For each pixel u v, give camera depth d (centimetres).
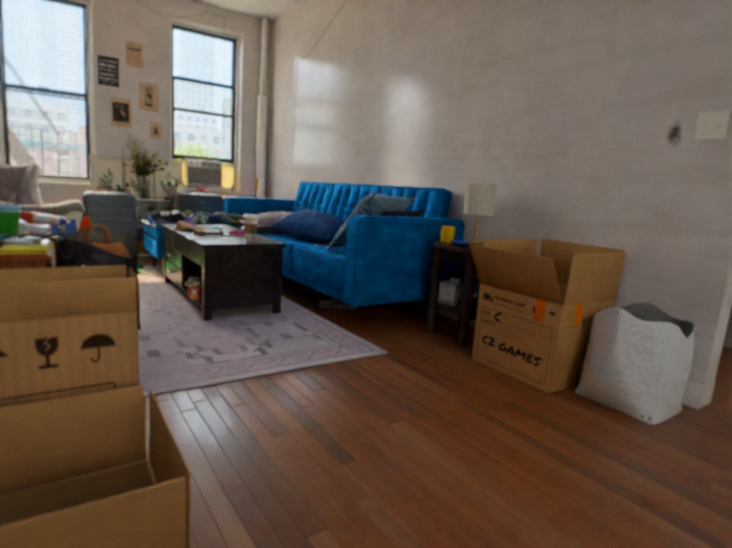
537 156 255.6
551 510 124.4
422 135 332.9
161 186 501.2
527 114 259.4
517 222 269.0
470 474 139.0
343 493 126.3
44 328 85.7
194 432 151.7
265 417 165.0
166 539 58.8
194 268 318.2
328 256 281.9
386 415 172.8
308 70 469.8
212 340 238.8
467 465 143.6
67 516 51.2
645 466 148.6
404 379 207.7
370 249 259.0
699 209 191.8
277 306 296.3
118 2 451.0
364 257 257.8
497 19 272.7
